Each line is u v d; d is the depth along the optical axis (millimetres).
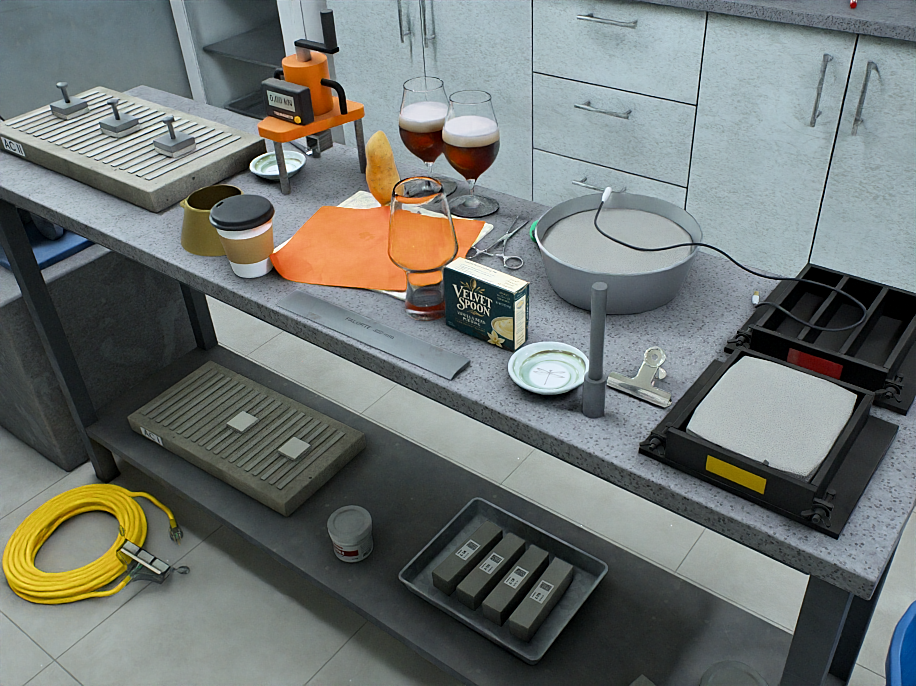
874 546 842
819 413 920
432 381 1076
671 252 1181
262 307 1234
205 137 1597
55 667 1768
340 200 1467
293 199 1478
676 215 1241
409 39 2736
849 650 1421
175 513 2084
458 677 1517
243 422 1978
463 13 2562
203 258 1337
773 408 928
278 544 1757
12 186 1571
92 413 2070
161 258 1345
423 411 2332
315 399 2111
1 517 2103
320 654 1760
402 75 2829
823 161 2133
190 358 2267
